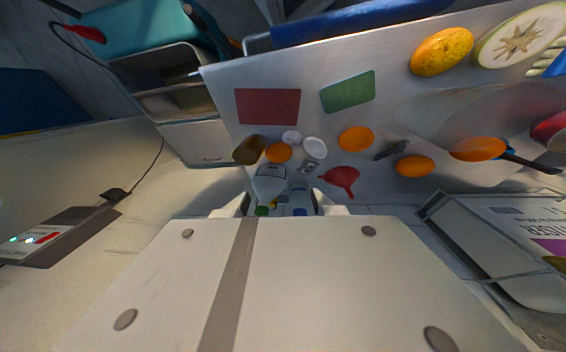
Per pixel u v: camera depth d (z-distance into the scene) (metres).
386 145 0.383
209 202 0.644
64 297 0.376
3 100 0.937
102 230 0.579
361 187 0.516
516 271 0.244
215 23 0.558
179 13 0.413
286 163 0.467
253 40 0.289
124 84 0.576
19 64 1.076
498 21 0.213
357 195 0.533
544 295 0.217
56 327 0.323
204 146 0.768
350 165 0.446
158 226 0.556
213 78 0.307
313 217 0.081
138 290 0.057
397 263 0.055
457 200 0.321
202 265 0.063
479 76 0.261
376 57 0.256
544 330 0.230
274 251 0.065
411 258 0.056
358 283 0.051
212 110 0.841
